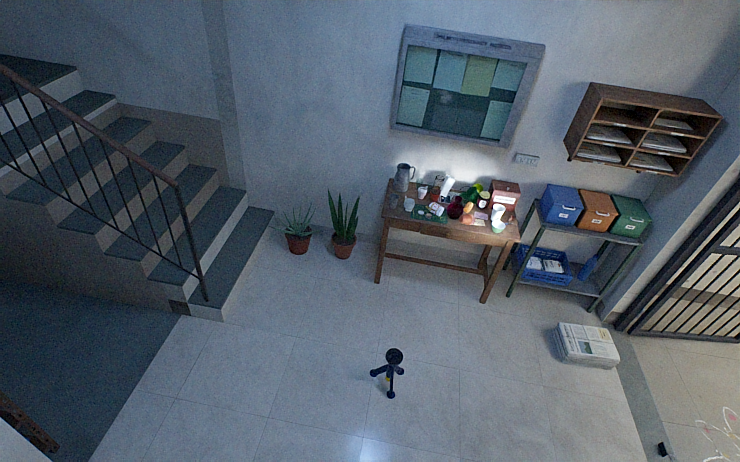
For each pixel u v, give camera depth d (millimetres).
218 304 2851
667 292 2864
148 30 2782
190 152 3407
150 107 3181
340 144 3128
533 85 2616
